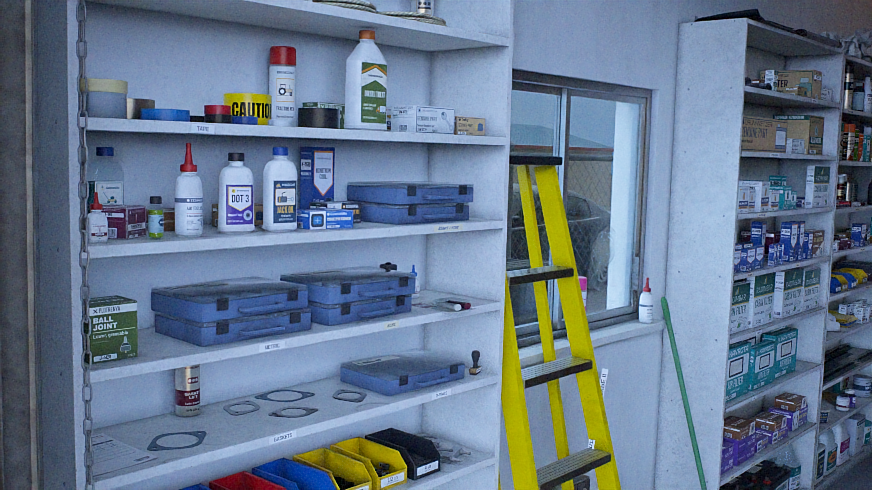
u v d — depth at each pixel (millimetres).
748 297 3829
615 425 3583
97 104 1573
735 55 3509
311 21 2025
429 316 2232
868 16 5502
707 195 3629
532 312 5427
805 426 4482
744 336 3725
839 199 5097
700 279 3673
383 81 2108
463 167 2513
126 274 1925
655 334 3765
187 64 1989
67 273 1541
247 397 2176
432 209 2274
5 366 1098
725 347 3614
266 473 2102
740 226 4301
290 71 2097
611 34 3296
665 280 3788
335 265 2374
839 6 5094
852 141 4627
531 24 2928
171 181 1986
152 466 1687
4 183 1077
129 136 1900
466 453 2477
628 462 3693
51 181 1565
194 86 2007
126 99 1627
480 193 2475
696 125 3644
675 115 3706
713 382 3660
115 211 1670
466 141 2276
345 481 2234
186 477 2085
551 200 2862
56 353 1594
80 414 1567
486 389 2504
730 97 3535
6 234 1085
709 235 3634
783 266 3983
